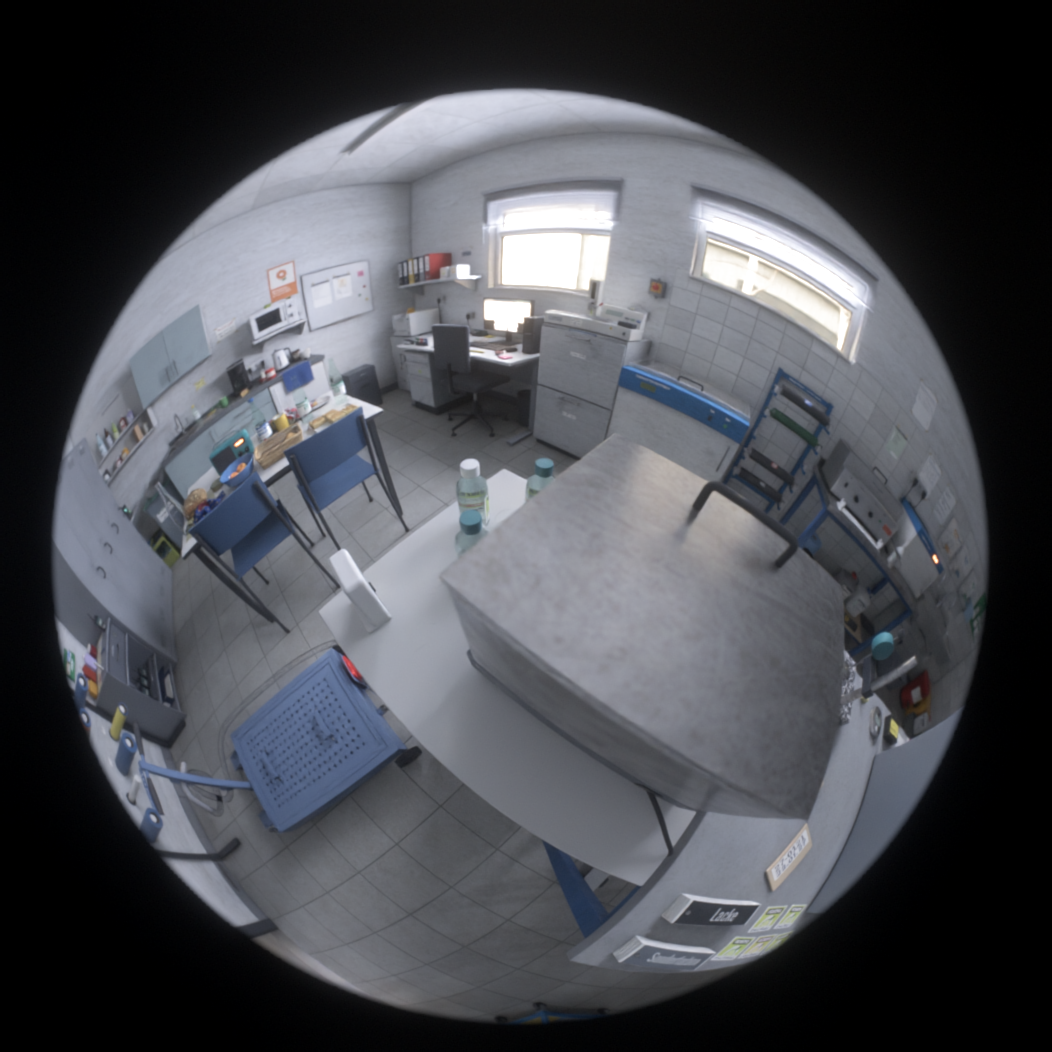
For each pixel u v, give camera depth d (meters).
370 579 0.424
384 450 2.238
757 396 1.280
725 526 0.220
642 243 0.989
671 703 0.133
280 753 0.720
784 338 0.871
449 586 0.175
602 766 0.279
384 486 1.419
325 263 1.325
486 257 1.652
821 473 1.117
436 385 2.362
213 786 0.371
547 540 0.199
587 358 1.513
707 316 1.147
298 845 0.550
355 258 1.514
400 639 0.369
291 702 0.869
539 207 1.031
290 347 1.746
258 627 1.214
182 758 0.527
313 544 1.586
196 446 1.178
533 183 0.821
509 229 1.366
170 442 1.086
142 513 1.007
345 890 0.457
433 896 0.545
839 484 0.901
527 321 1.604
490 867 0.677
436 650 0.364
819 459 1.148
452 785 0.904
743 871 0.148
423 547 0.466
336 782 0.709
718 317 1.101
